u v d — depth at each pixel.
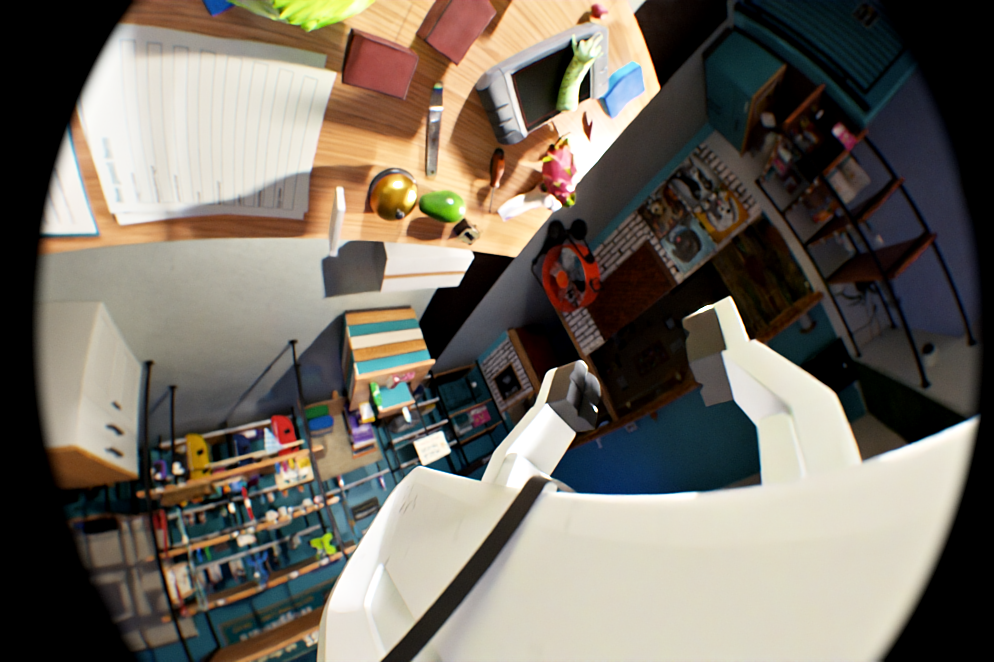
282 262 1.152
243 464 1.296
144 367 0.749
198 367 1.157
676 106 1.553
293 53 0.135
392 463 3.480
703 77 1.313
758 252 2.413
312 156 0.238
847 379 1.119
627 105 0.408
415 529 0.065
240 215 0.226
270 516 1.270
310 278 1.383
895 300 0.484
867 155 0.739
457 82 0.265
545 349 4.715
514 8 0.201
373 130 0.265
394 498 0.090
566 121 0.399
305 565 1.075
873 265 0.688
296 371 1.633
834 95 0.529
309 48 0.142
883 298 0.812
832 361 1.249
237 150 0.166
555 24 0.233
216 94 0.109
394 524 0.077
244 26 0.085
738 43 0.879
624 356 5.579
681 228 2.310
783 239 1.530
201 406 1.435
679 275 2.417
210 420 1.662
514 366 4.318
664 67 1.175
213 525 1.431
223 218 0.209
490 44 0.235
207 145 0.135
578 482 3.585
